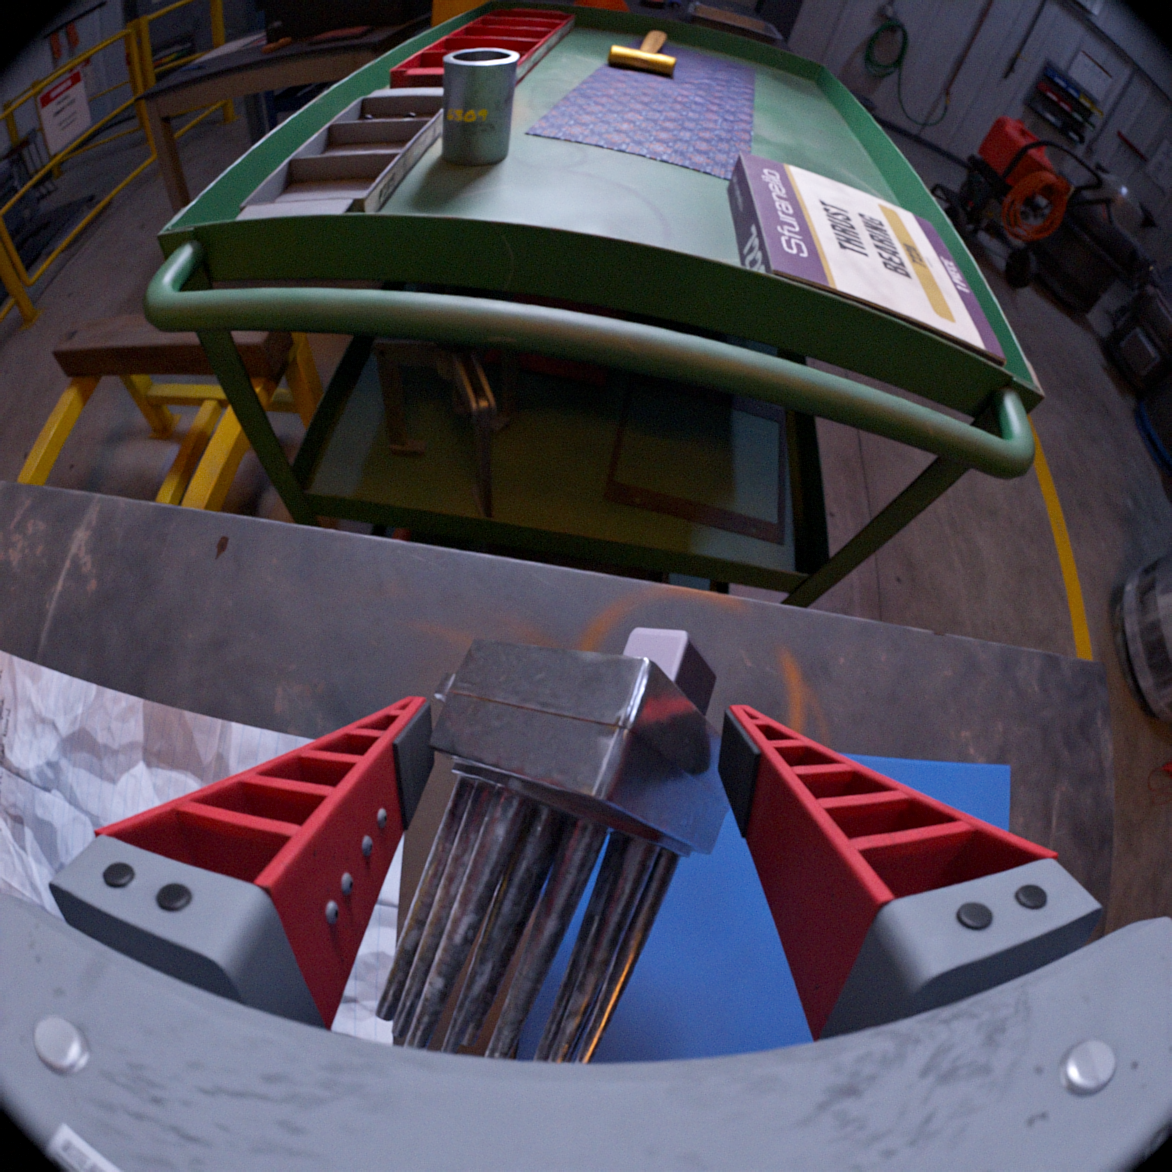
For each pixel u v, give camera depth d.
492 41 0.501
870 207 0.371
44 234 1.443
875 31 2.296
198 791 0.064
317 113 0.357
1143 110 1.540
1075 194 1.504
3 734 0.146
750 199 0.342
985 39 1.923
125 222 1.524
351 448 0.646
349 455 0.642
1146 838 1.133
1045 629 1.348
